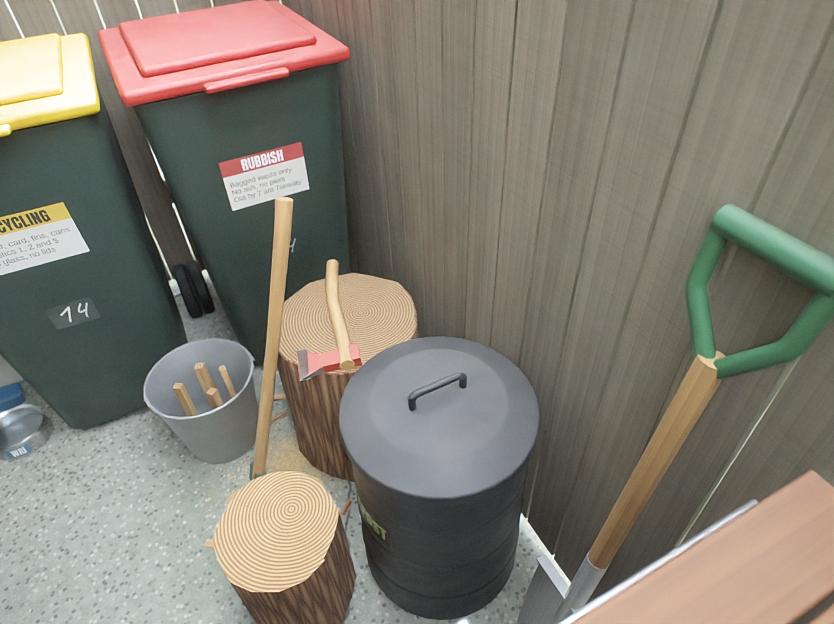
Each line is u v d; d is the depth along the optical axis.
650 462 0.691
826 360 0.512
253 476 1.419
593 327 0.819
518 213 0.896
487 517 0.941
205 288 1.844
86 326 1.365
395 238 1.478
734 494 0.676
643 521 0.874
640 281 0.697
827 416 0.530
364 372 1.028
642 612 0.404
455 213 1.103
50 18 1.458
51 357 1.377
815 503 0.460
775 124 0.481
